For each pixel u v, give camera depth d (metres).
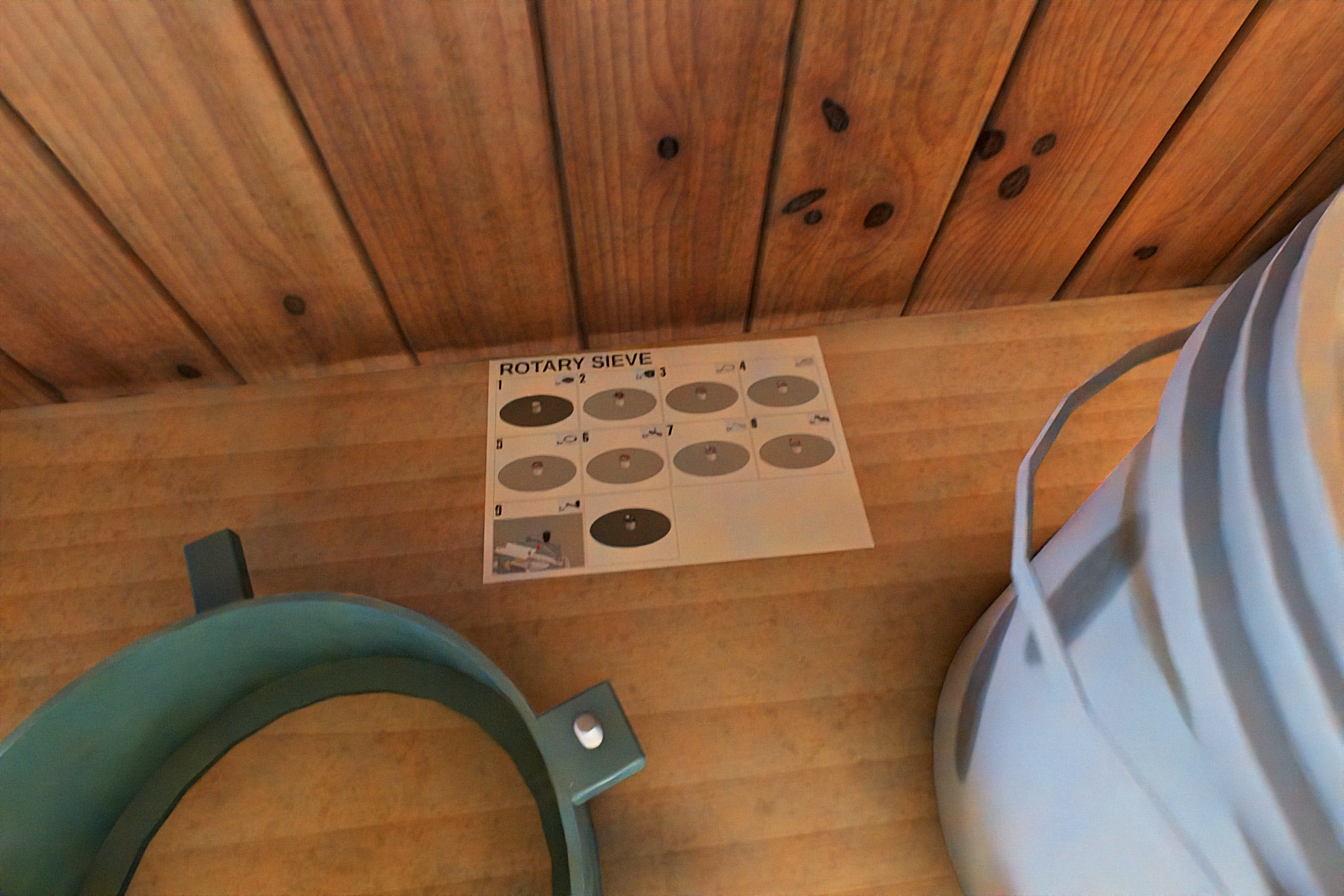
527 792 0.328
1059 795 0.209
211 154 0.335
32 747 0.263
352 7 0.289
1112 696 0.180
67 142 0.321
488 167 0.361
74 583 0.379
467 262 0.413
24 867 0.276
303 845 0.317
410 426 0.431
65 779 0.283
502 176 0.367
